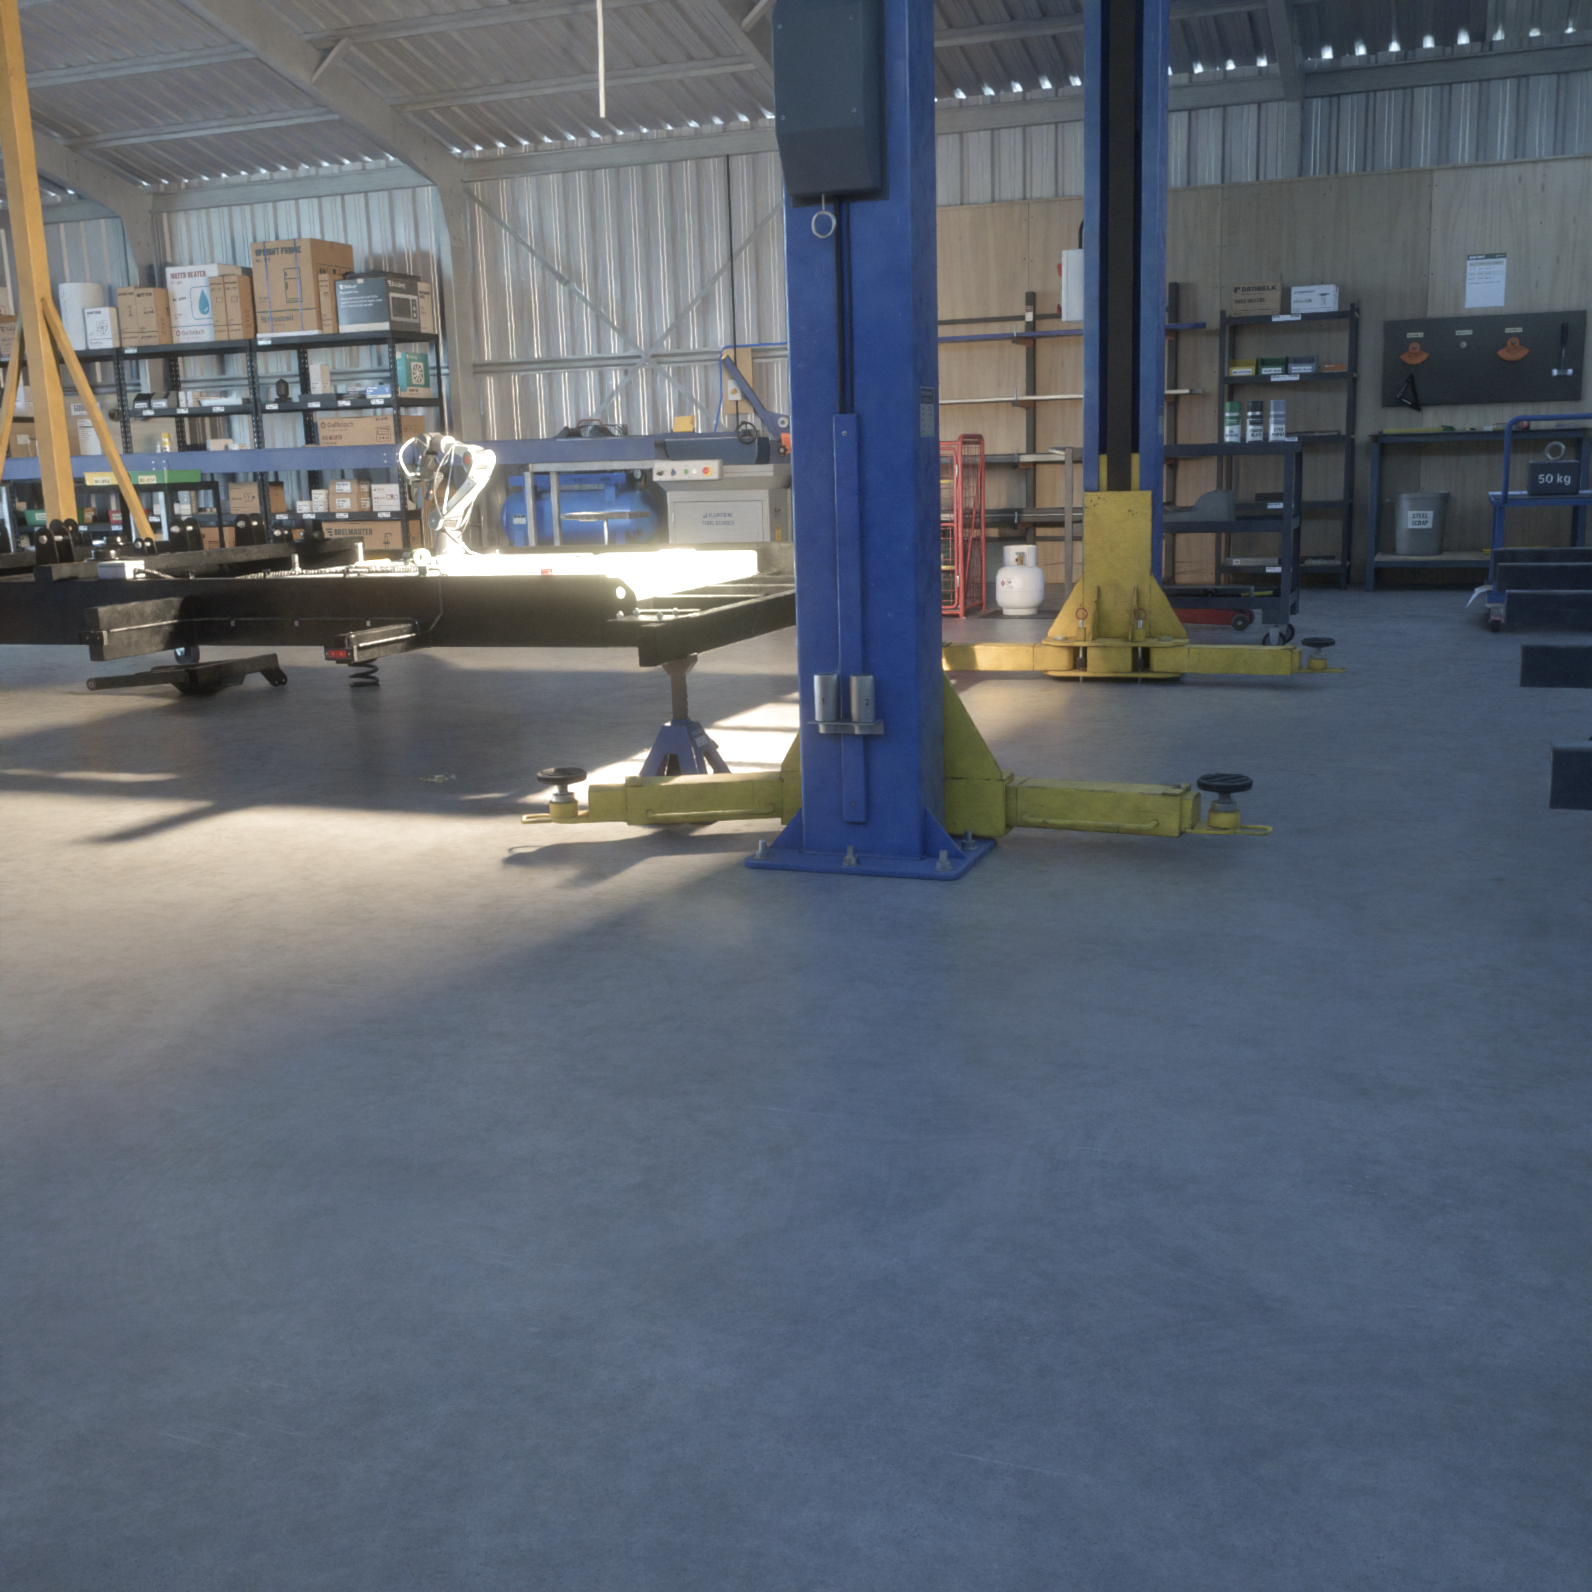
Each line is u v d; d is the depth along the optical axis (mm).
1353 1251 1905
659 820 4011
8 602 5312
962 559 8973
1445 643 7334
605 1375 1697
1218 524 7082
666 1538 1438
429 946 3223
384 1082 2521
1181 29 9900
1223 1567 1379
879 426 3542
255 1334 1799
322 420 12135
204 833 4288
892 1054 2570
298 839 4185
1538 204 9647
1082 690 6282
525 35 10473
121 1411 1659
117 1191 2168
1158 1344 1722
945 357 11043
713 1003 2836
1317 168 10268
